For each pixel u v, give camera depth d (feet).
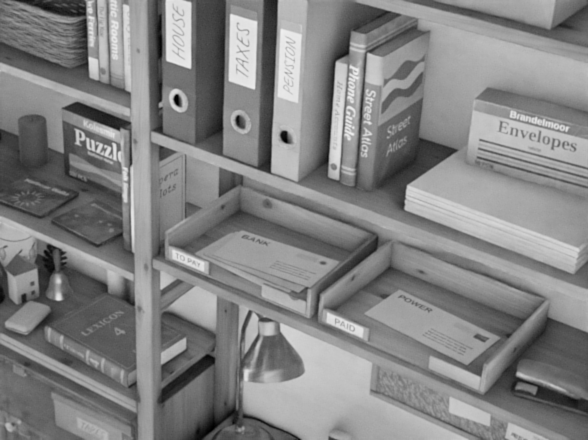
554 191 6.210
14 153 8.963
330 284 6.996
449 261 7.365
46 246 9.678
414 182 6.228
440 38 6.784
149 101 6.881
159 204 7.291
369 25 6.182
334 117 6.368
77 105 8.479
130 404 8.121
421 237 6.114
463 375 6.362
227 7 6.292
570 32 5.342
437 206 6.132
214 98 6.839
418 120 6.649
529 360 6.315
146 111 6.912
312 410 8.608
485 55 6.659
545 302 6.792
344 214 7.710
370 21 6.223
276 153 6.491
